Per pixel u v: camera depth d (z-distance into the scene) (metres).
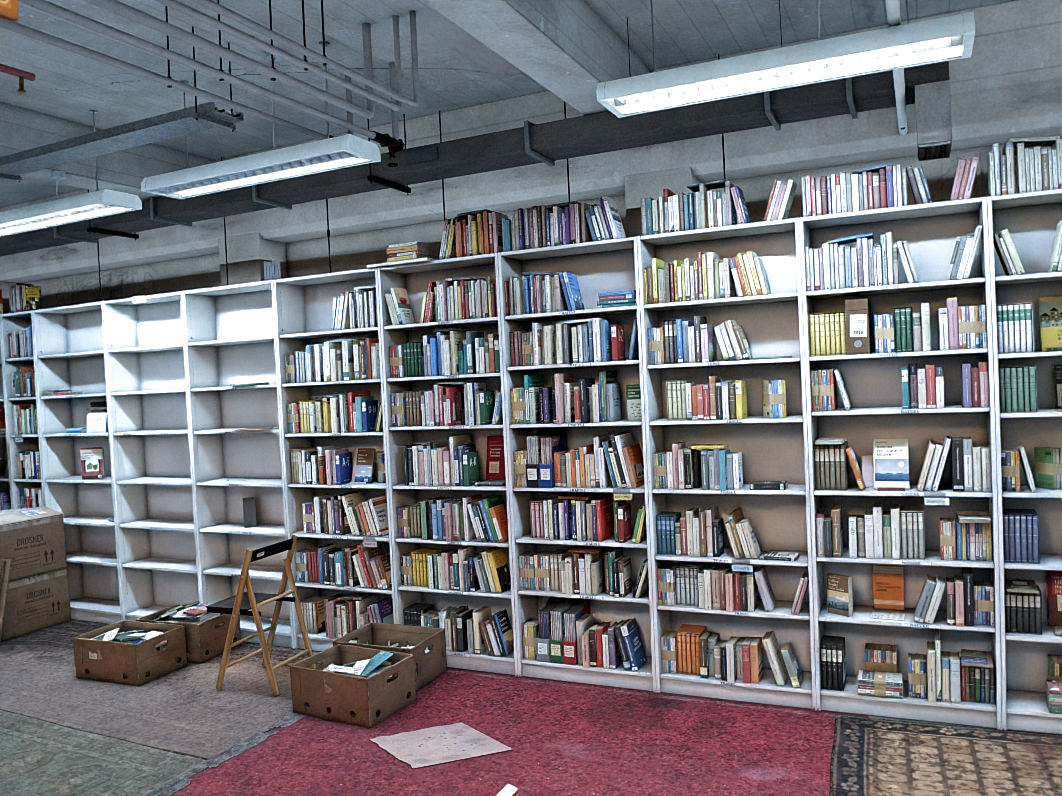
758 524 4.380
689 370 4.500
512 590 4.701
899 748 3.583
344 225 5.856
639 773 3.494
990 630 3.704
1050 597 3.791
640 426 4.629
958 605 3.754
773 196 4.043
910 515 3.854
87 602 6.445
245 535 5.883
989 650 3.942
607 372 4.527
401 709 4.307
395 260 4.973
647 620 4.660
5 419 6.547
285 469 5.353
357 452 5.264
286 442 5.369
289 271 6.408
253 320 5.766
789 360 4.026
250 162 4.054
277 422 5.714
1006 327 3.667
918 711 3.856
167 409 6.153
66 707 4.510
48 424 6.423
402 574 5.070
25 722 4.312
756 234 4.307
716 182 4.170
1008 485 3.689
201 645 5.176
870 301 4.102
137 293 7.117
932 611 3.802
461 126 5.165
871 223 4.084
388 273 5.060
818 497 4.172
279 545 4.817
